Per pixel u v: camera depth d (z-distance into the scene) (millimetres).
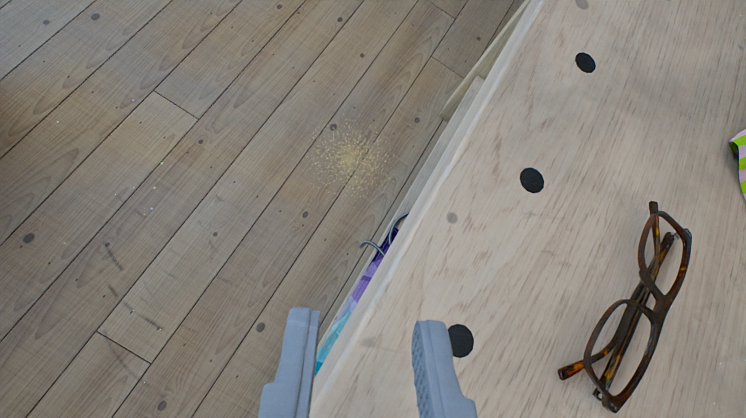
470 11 1536
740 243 319
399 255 251
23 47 1112
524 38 324
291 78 1280
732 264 311
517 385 245
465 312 250
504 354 248
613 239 291
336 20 1381
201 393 989
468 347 244
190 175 1125
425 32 1458
